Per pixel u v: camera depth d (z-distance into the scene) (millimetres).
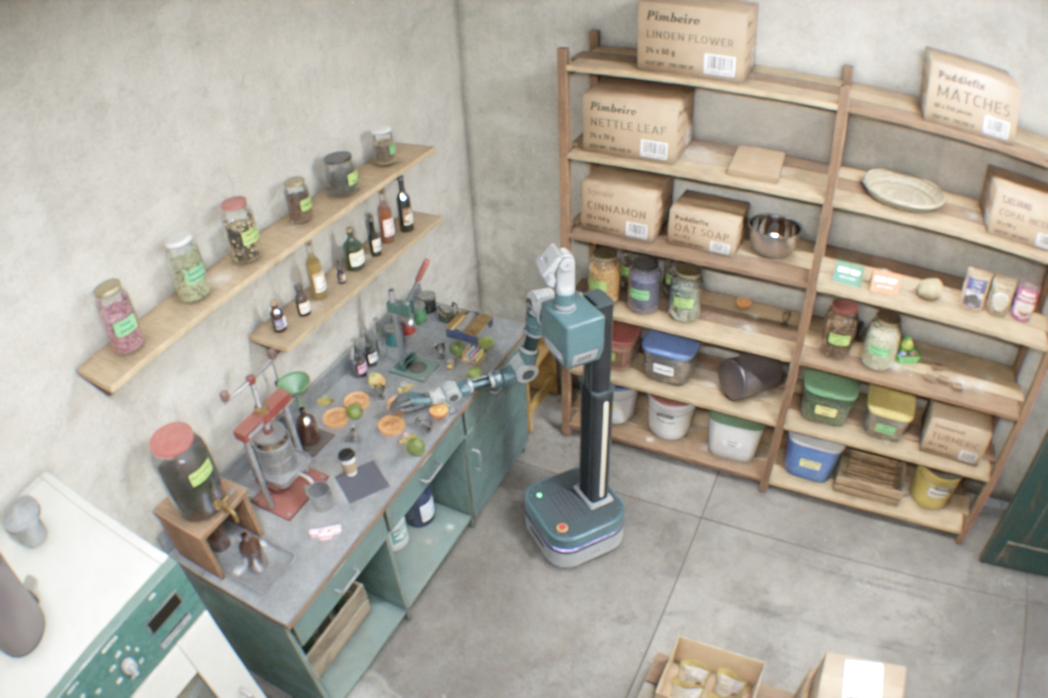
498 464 3559
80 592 1483
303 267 2768
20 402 1713
